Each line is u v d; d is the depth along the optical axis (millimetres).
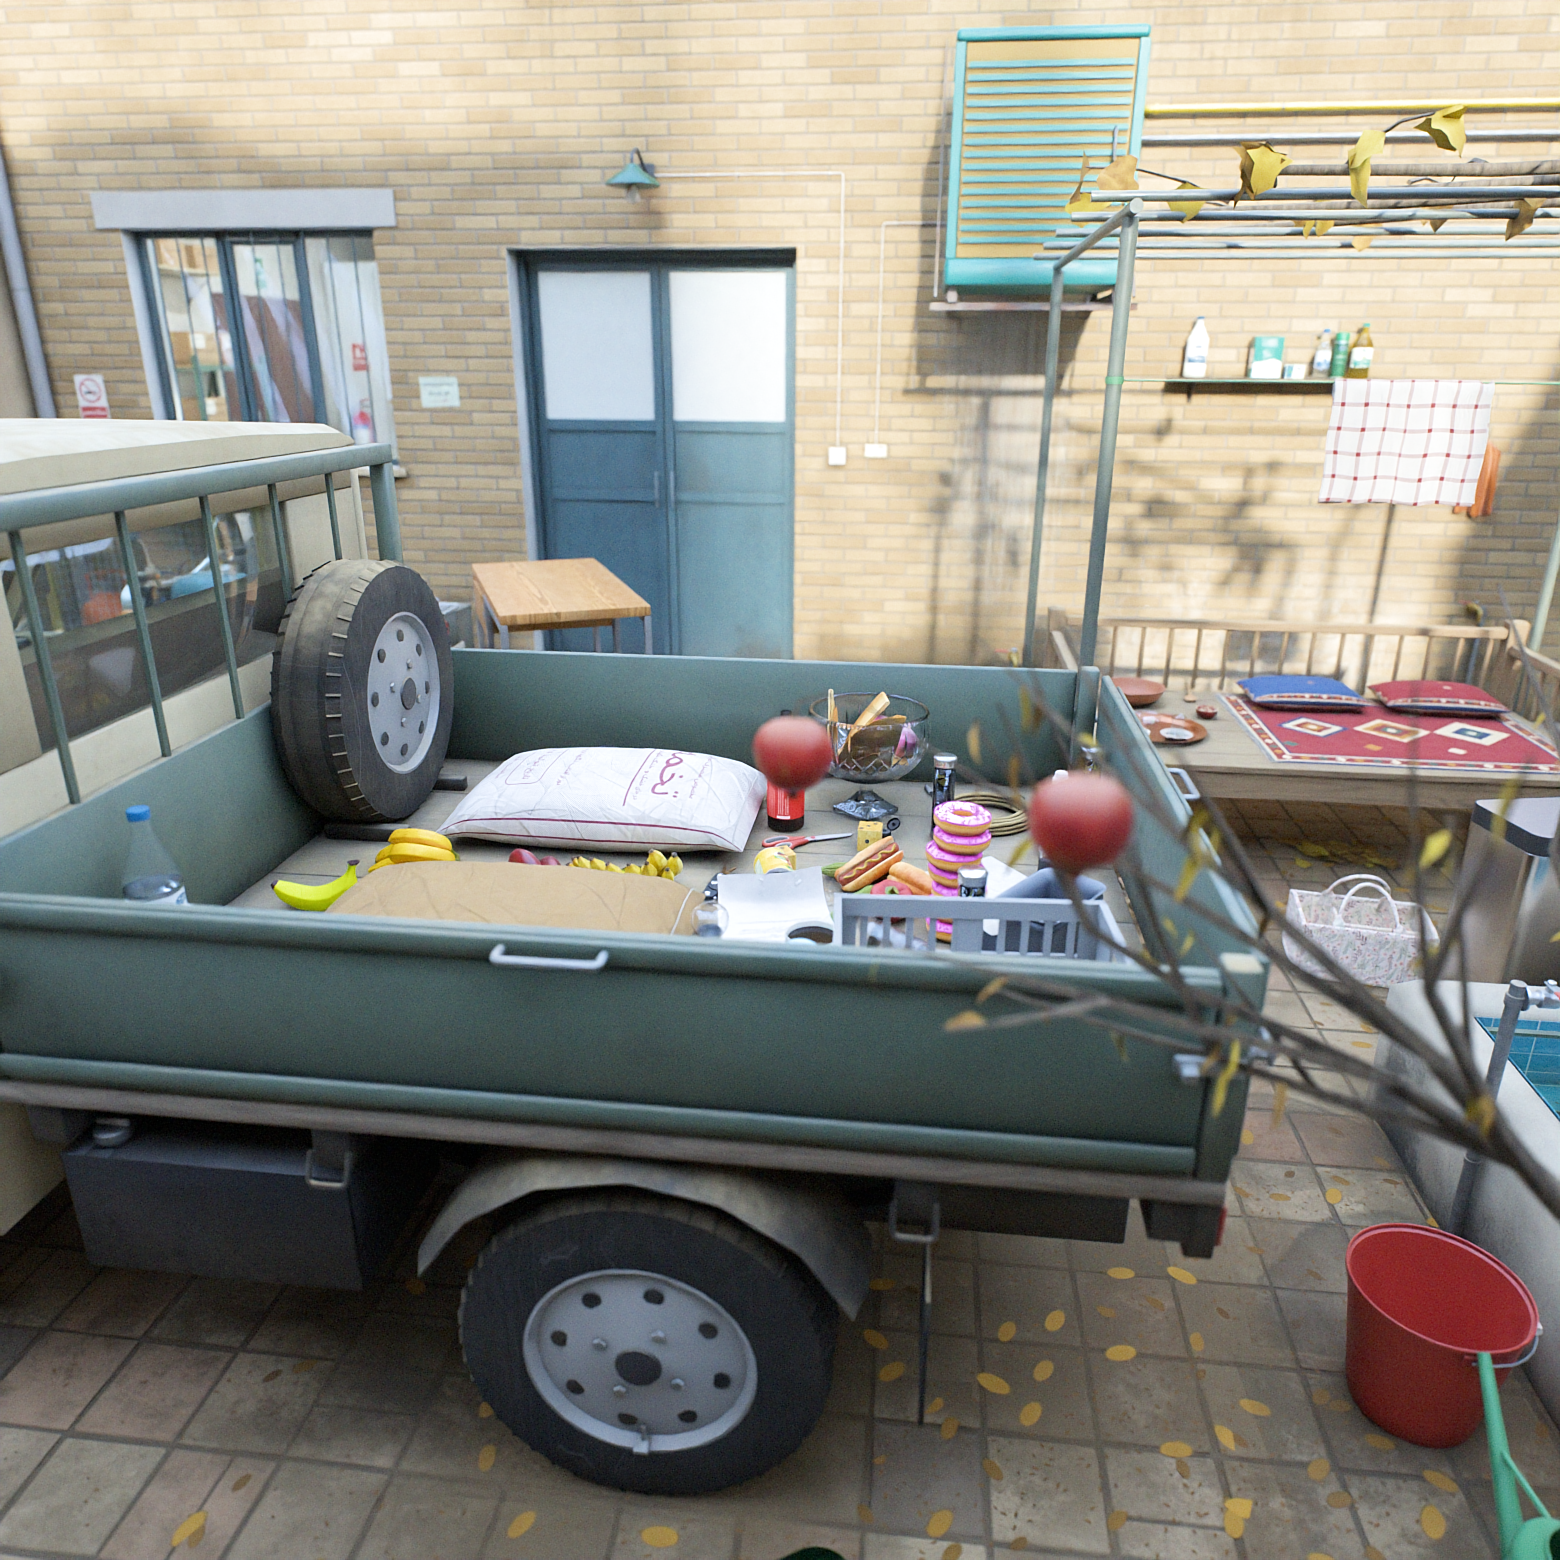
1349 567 5809
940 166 4987
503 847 2517
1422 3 4966
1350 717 4424
